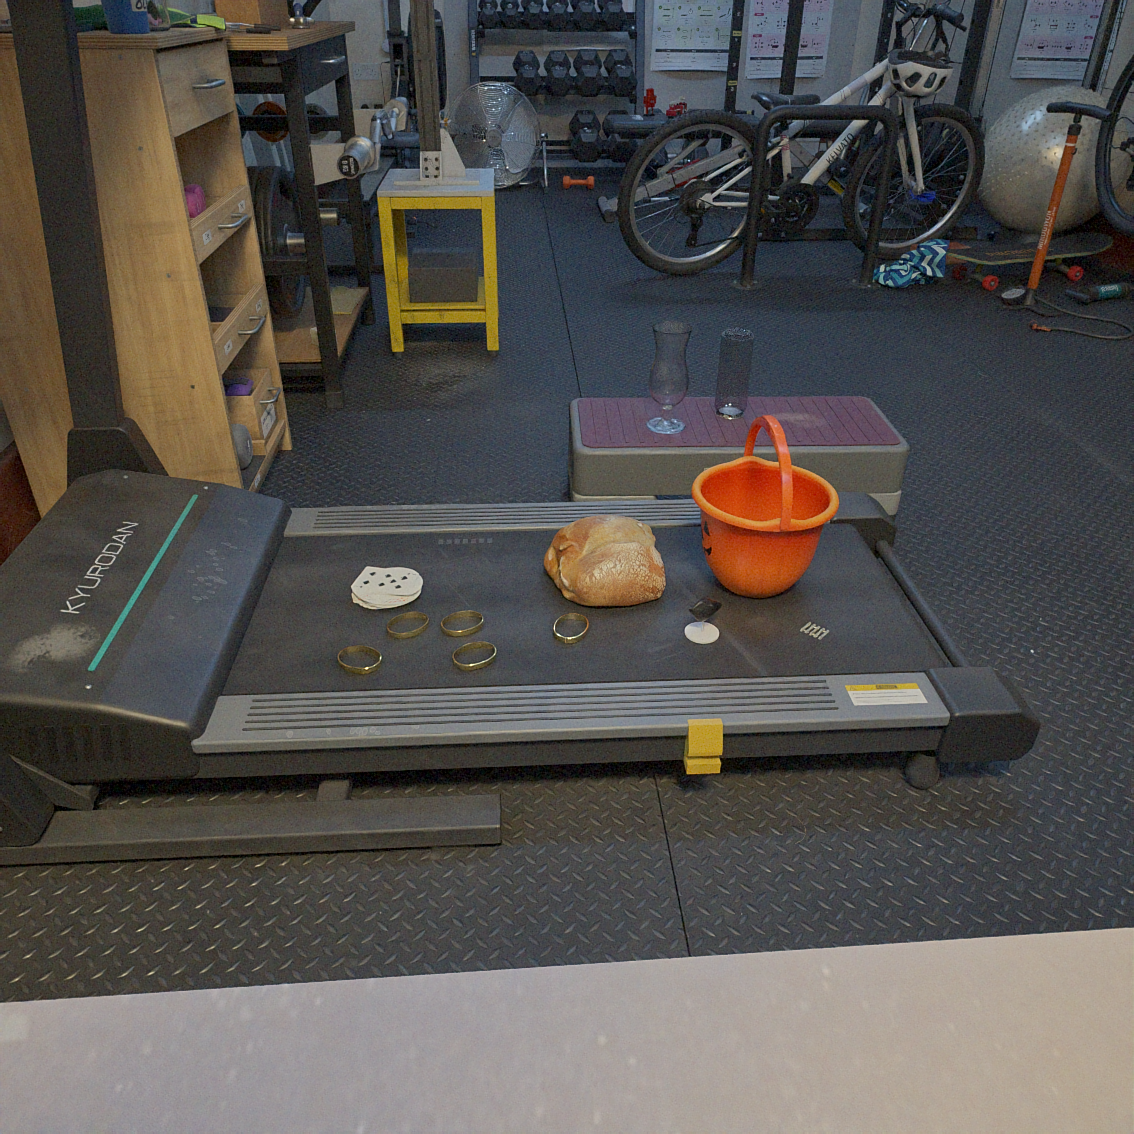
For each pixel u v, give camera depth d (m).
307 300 2.855
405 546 1.572
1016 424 2.394
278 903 1.128
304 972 1.049
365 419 2.390
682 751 1.227
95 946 1.076
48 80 1.315
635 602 1.412
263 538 1.533
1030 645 1.584
